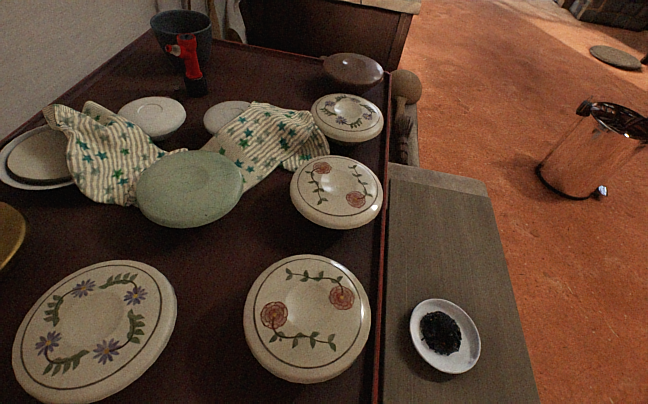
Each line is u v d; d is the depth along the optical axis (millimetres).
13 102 430
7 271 253
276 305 248
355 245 347
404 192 613
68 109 345
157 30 467
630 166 1674
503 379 415
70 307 229
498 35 2674
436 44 2400
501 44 2554
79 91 458
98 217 331
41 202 335
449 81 2044
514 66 2311
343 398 252
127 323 227
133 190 320
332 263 282
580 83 2259
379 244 342
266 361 227
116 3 571
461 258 530
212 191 314
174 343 263
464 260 528
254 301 251
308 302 253
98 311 230
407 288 483
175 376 248
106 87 475
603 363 980
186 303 285
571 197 1439
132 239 319
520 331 460
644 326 1079
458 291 490
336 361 230
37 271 288
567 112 1967
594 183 1366
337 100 444
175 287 293
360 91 515
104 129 344
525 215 1351
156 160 349
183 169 328
